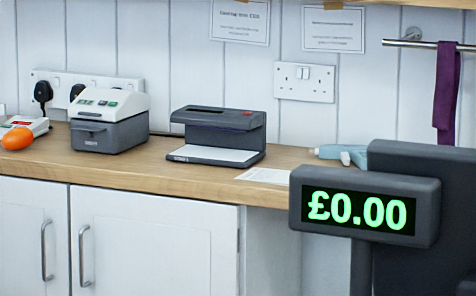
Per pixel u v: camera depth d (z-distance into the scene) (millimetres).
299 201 1267
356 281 1269
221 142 3006
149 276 2893
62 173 2927
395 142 1264
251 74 3118
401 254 1299
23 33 3338
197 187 2803
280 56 3083
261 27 3079
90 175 2900
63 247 2966
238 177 2826
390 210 1232
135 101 3046
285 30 3061
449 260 1280
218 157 2921
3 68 3383
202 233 2819
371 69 3000
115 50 3247
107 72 3267
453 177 1239
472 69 2909
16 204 2992
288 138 3115
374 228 1242
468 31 2895
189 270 2850
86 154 3010
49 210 2960
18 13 3332
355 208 1245
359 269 1265
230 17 3104
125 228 2891
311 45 3040
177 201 2829
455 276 1286
